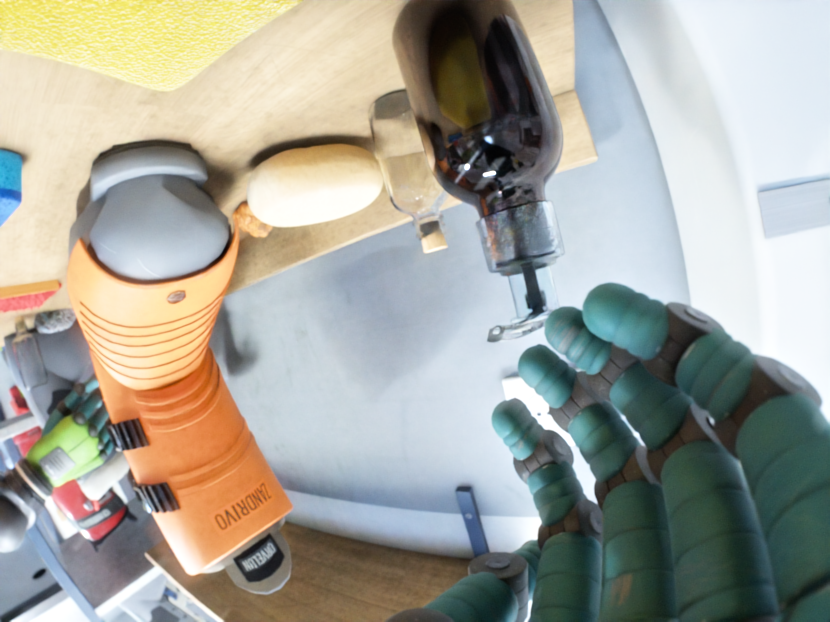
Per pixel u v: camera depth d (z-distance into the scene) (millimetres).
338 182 210
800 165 92
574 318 80
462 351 347
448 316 345
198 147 166
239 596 397
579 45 232
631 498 62
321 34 114
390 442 419
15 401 1064
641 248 254
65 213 154
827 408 102
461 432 370
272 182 191
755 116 97
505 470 358
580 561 64
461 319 340
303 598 389
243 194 264
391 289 366
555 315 84
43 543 342
